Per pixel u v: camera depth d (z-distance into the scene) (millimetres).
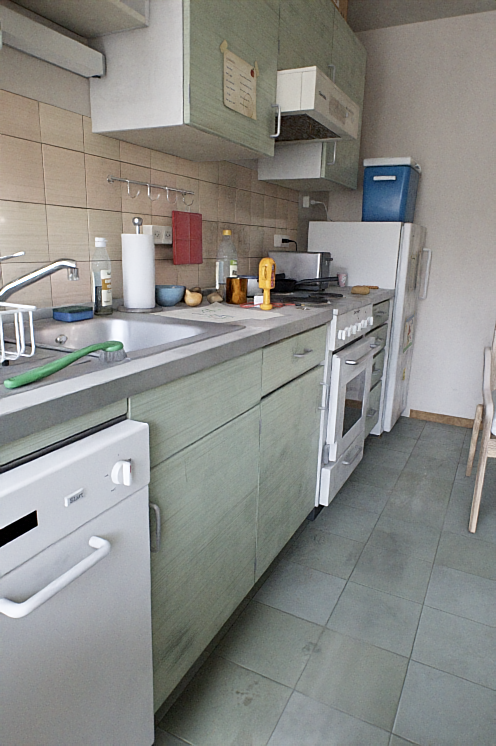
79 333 1372
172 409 1005
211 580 1270
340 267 2875
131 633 903
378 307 2546
